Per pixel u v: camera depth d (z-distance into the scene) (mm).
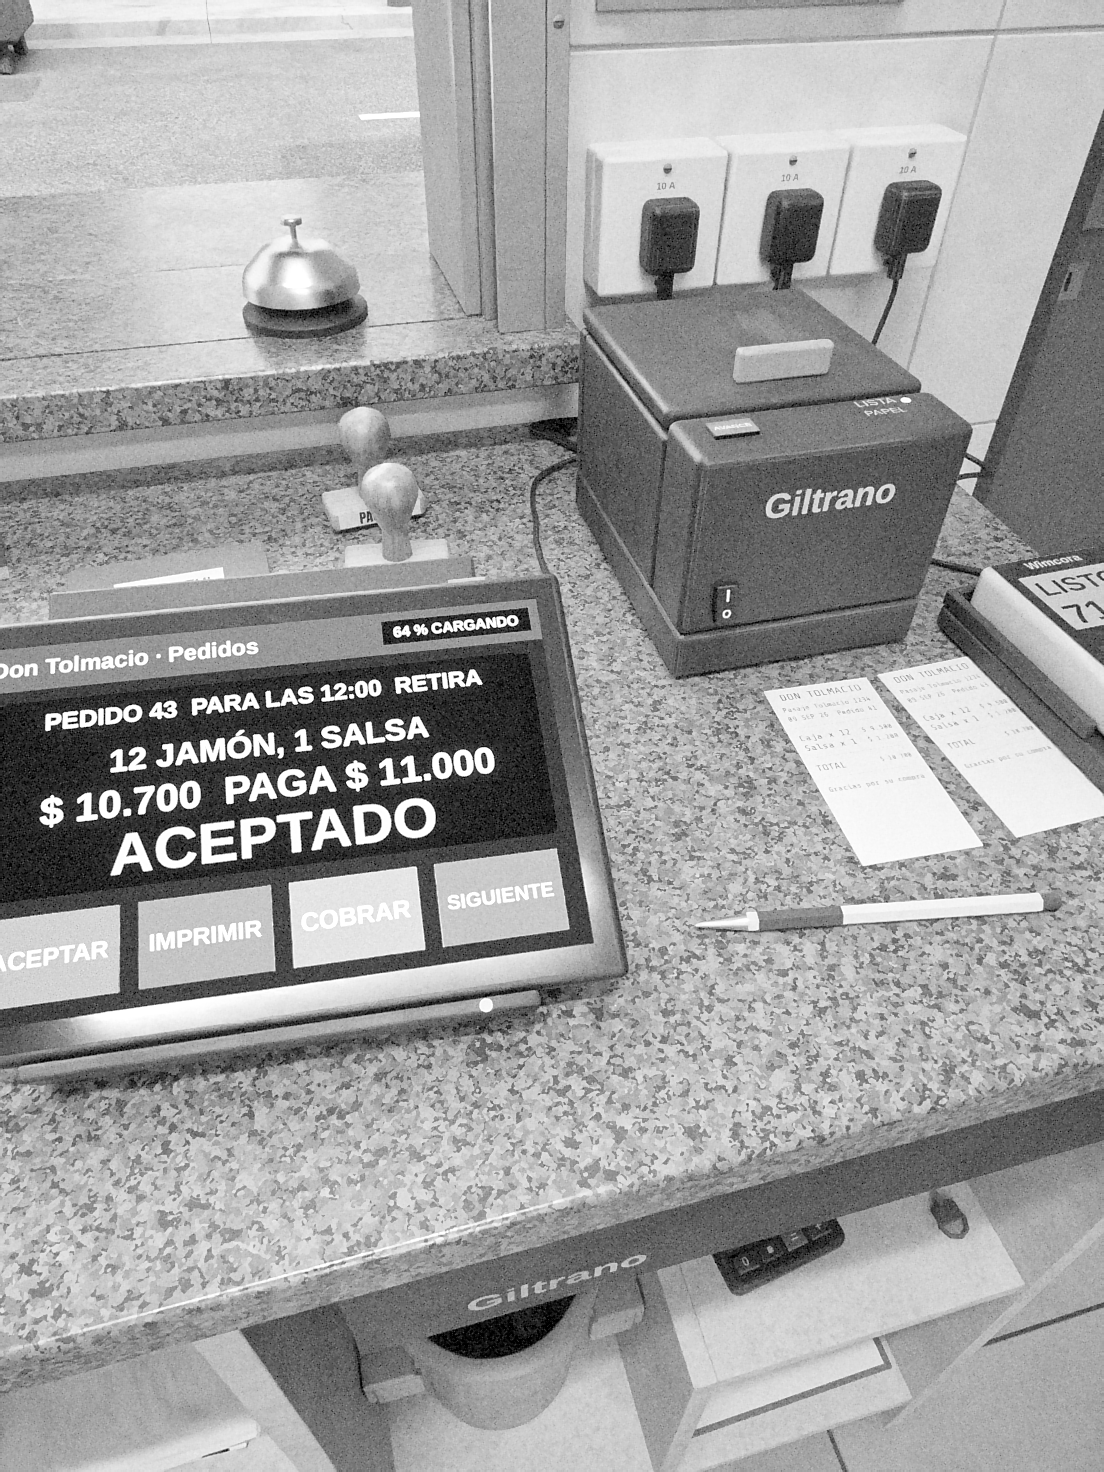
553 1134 337
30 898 351
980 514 642
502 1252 331
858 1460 1006
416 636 402
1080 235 856
